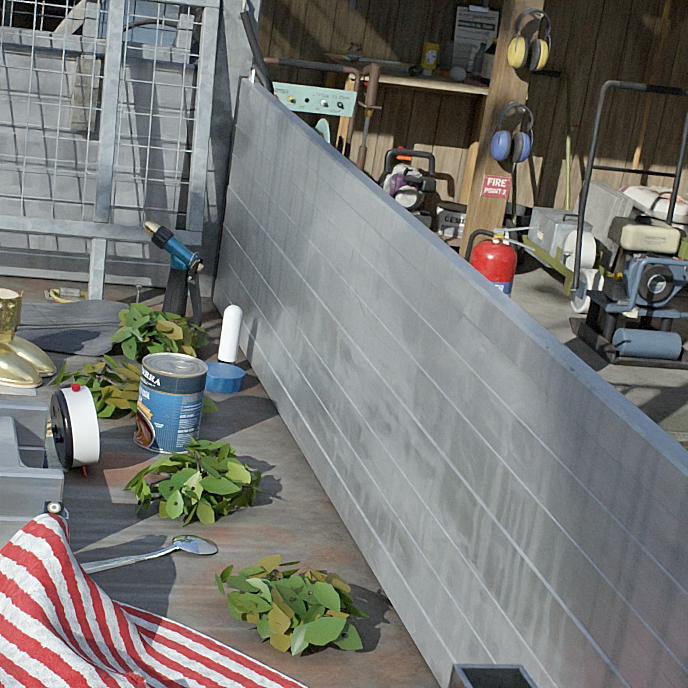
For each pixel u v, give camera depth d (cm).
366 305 196.4
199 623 169.8
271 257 244.4
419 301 177.7
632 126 806.7
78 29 590.3
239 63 274.4
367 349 195.2
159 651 161.9
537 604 141.6
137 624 166.5
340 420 204.5
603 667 128.5
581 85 792.6
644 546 123.5
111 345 247.6
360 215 200.7
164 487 194.4
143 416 213.7
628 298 661.2
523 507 146.4
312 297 220.3
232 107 276.7
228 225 276.7
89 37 268.7
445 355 168.6
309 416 218.8
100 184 266.1
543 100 790.2
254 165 260.2
